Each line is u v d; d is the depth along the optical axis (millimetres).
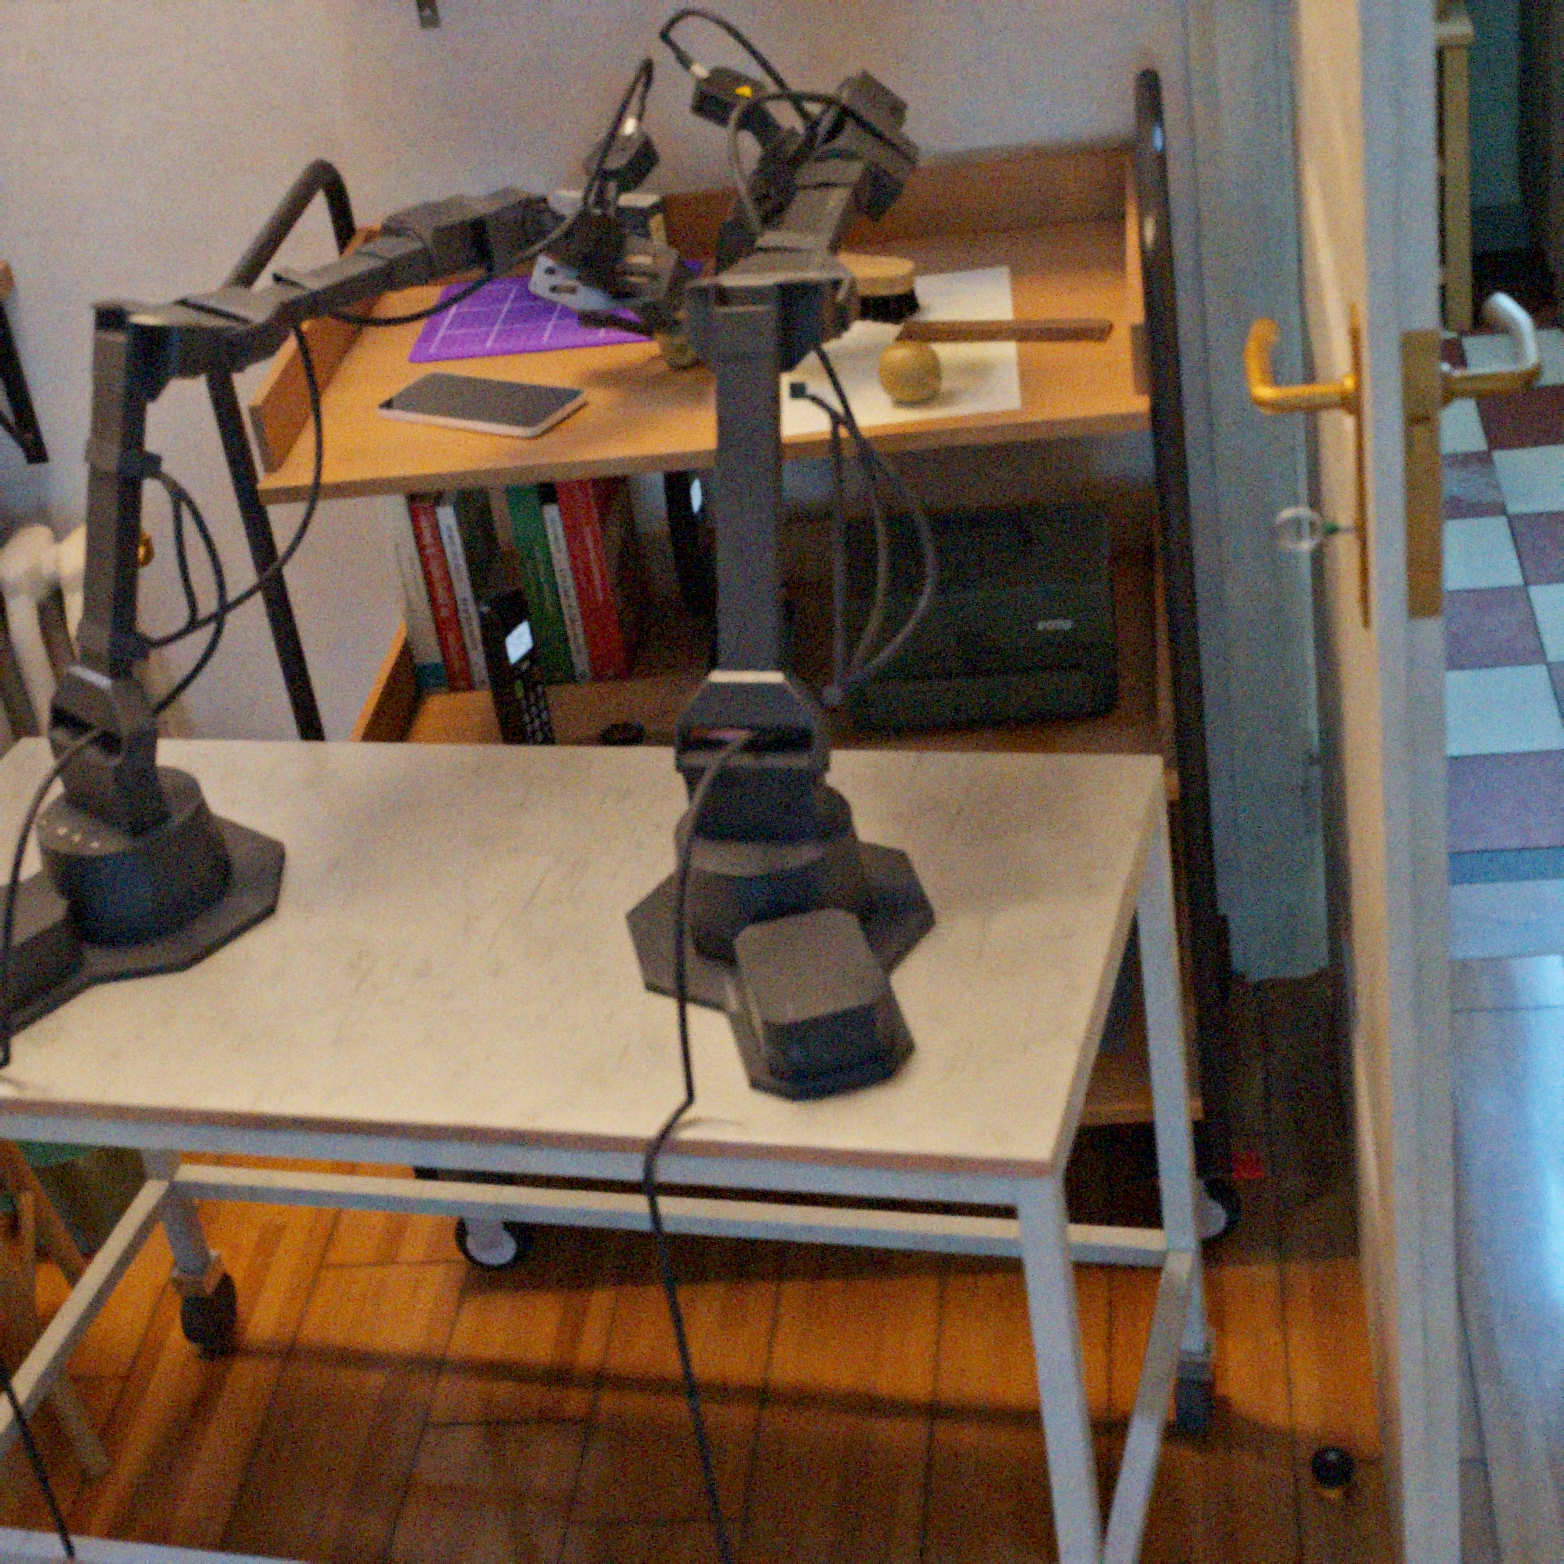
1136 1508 2028
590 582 2494
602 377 2300
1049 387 2151
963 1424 2408
